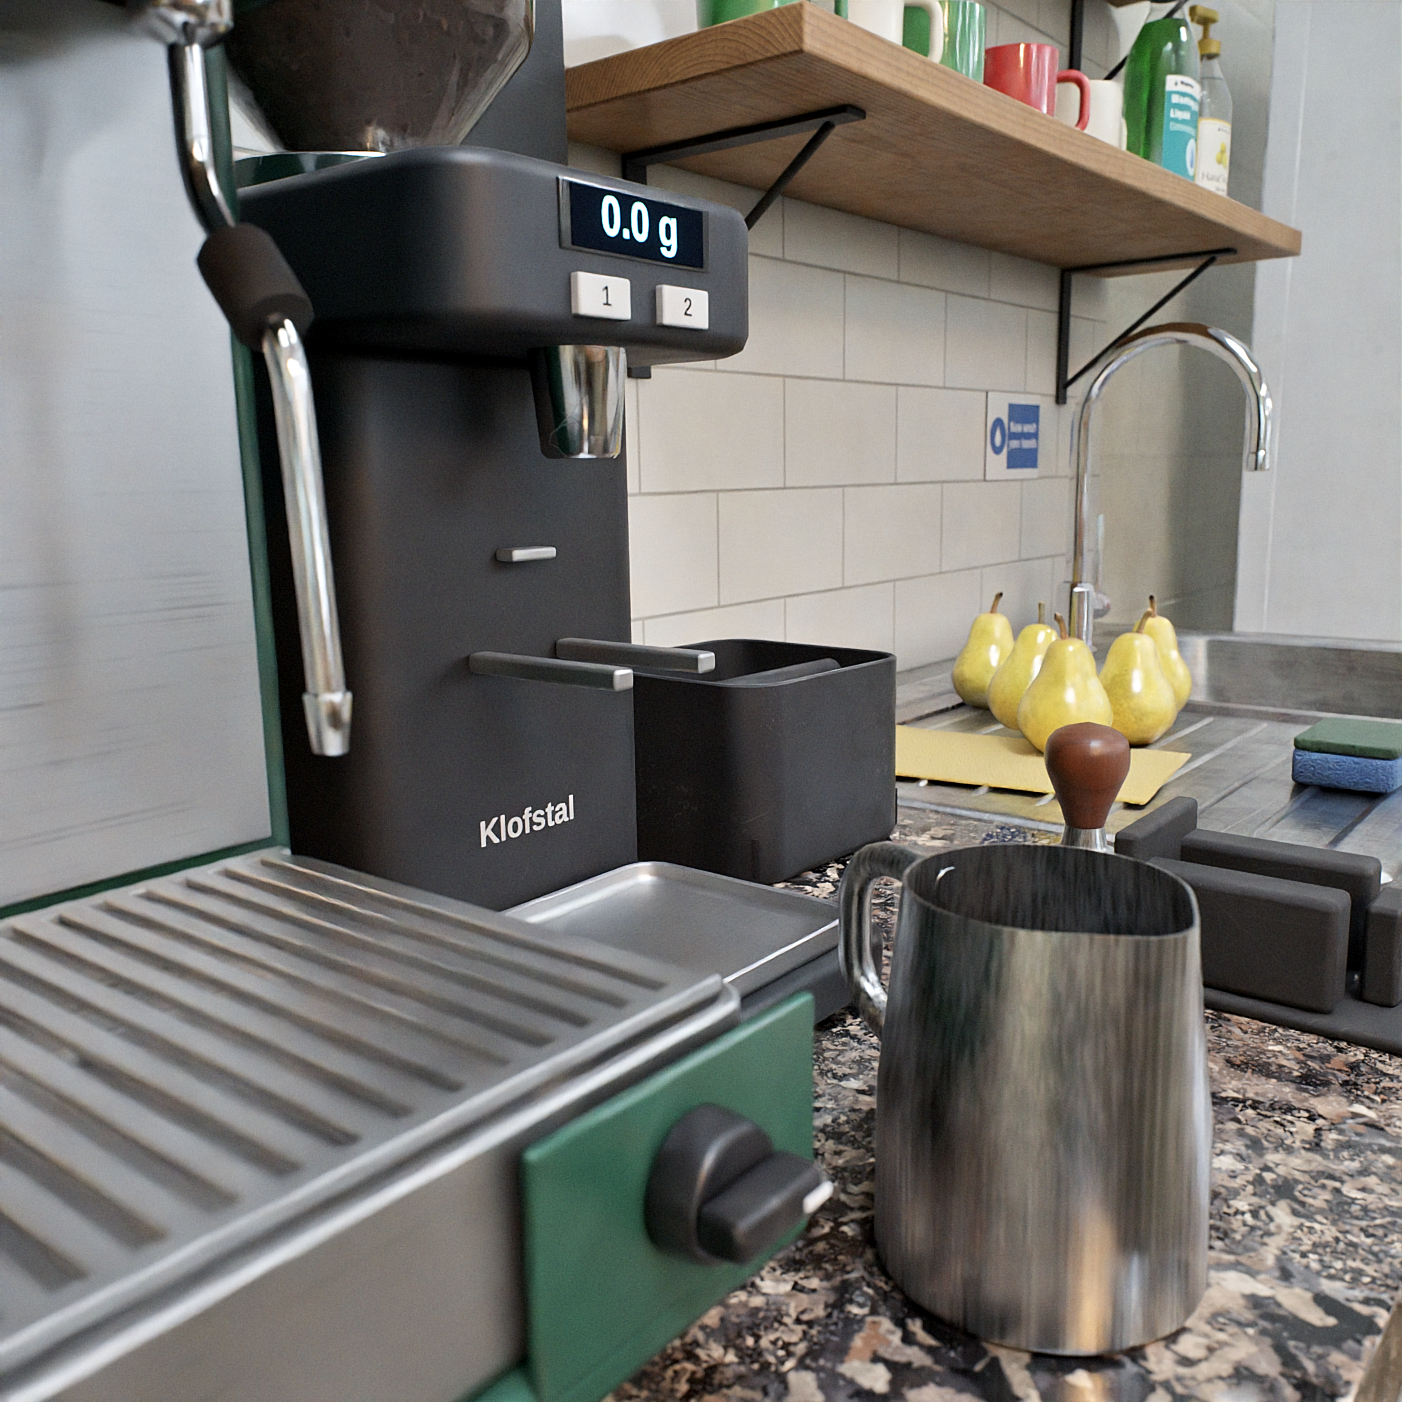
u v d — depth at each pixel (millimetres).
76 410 324
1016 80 1124
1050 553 1645
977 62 1032
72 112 317
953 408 1408
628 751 587
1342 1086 459
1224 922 520
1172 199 1197
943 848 745
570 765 557
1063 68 1530
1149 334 1362
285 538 480
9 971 319
